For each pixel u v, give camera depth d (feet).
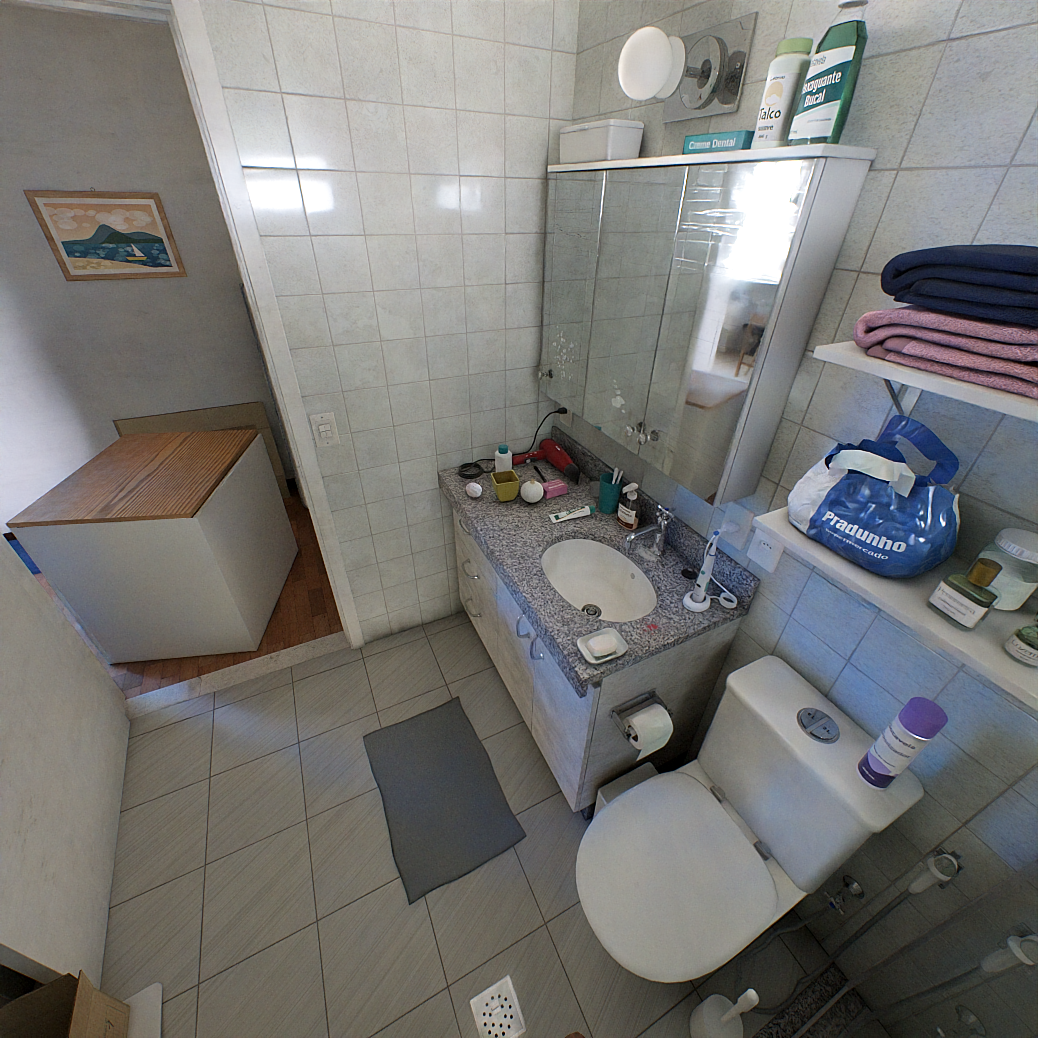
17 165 6.899
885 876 3.664
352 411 5.387
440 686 6.724
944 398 2.616
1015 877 2.790
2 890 3.437
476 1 4.059
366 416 5.489
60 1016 3.608
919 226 2.536
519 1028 3.970
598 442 5.833
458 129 4.468
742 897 3.543
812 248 2.791
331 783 5.594
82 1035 3.370
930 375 2.040
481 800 5.443
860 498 2.529
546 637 4.036
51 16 6.378
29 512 5.672
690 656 4.275
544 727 5.208
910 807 3.075
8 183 6.947
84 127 6.995
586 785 4.754
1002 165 2.214
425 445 6.024
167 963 4.270
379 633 7.343
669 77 3.209
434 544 6.921
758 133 2.862
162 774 5.644
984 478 2.541
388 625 7.341
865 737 3.437
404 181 4.489
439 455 6.190
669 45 3.085
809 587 3.657
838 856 3.288
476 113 4.467
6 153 6.799
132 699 6.460
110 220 7.579
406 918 4.565
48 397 8.384
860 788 3.133
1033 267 1.731
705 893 3.556
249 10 3.519
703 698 4.965
